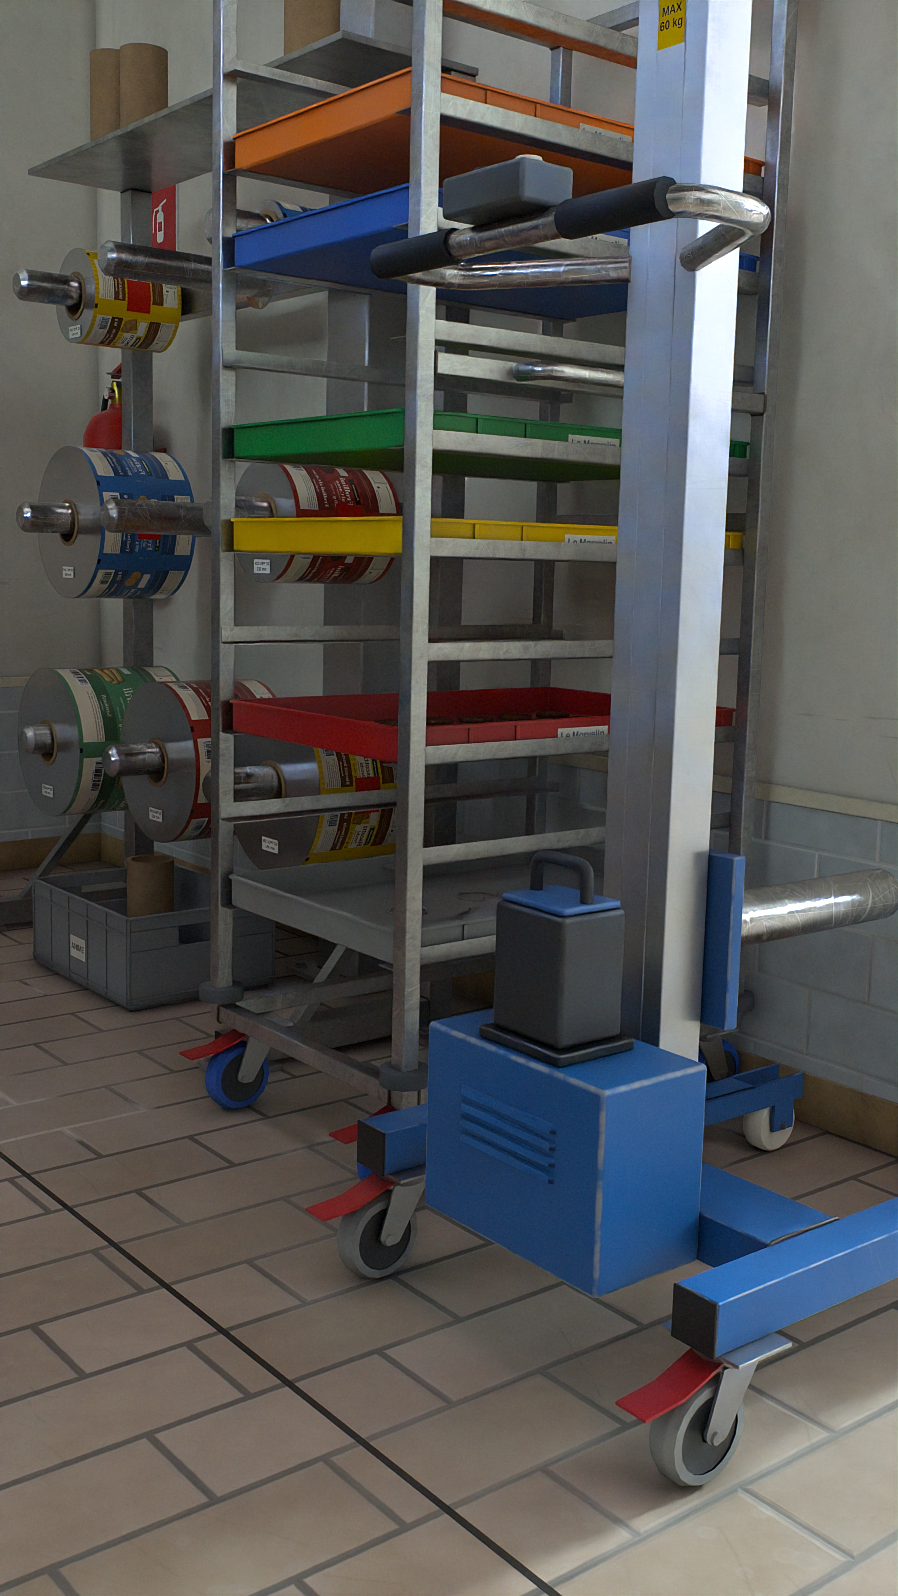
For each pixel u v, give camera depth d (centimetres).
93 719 302.0
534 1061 145.9
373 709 230.6
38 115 366.7
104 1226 183.6
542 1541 126.6
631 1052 149.3
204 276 275.9
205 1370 151.8
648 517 150.4
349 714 228.0
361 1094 231.2
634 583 152.6
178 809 280.4
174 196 348.3
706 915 156.8
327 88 213.4
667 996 154.3
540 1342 158.9
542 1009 146.4
